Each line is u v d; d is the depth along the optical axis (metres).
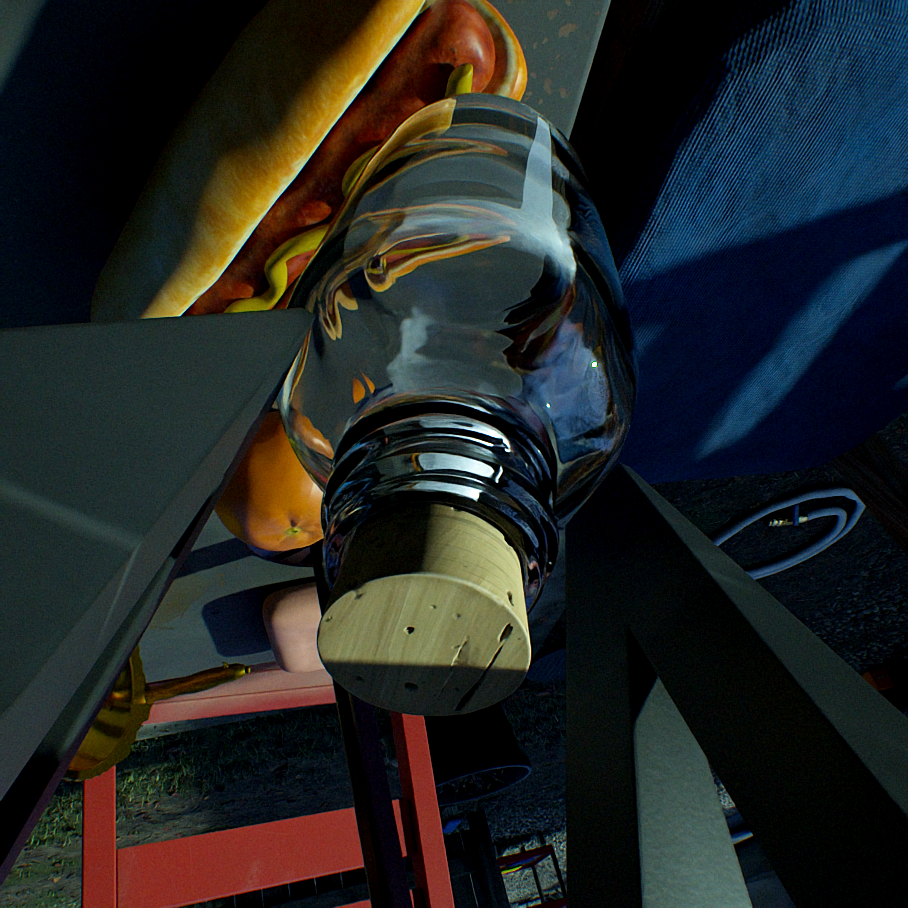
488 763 2.074
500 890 4.243
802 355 0.558
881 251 0.485
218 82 0.189
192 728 2.237
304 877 0.971
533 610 2.143
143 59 0.205
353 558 0.055
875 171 0.427
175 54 0.206
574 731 0.073
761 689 0.056
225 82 0.187
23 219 0.233
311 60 0.175
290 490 0.302
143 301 0.217
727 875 0.064
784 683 0.054
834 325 0.538
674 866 0.062
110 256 0.228
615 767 0.066
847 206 0.444
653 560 0.071
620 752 0.067
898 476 0.750
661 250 0.436
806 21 0.348
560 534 1.799
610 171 0.445
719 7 0.365
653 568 0.071
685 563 0.067
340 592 0.052
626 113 0.416
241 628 0.494
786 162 0.405
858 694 0.057
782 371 0.569
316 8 0.171
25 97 0.206
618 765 0.066
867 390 0.623
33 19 0.191
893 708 0.058
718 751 0.057
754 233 0.443
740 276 0.472
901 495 0.735
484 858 4.325
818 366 0.576
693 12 0.379
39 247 0.242
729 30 0.355
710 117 0.376
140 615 0.052
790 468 0.705
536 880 6.022
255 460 0.302
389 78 0.184
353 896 4.195
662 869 0.061
